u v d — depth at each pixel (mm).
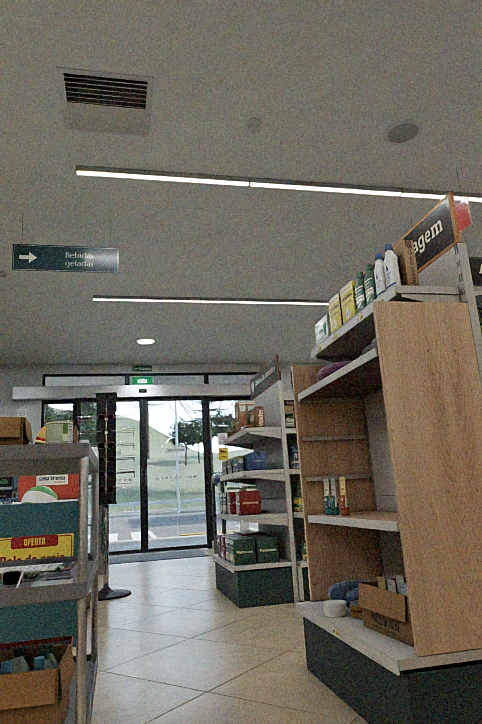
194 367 8489
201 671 2327
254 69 2678
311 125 3114
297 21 2419
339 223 4282
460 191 3579
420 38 2551
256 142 3235
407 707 1480
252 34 2474
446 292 1856
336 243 4628
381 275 1954
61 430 1534
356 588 2111
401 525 1588
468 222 3492
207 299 5700
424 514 1607
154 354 7820
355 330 2220
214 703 1959
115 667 2454
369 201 3979
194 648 2687
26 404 7830
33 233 4157
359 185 3751
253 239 4466
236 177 3562
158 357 7998
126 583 4951
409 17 2432
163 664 2457
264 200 3881
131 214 3965
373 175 3650
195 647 2704
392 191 3797
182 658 2532
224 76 2712
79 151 3222
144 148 3230
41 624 2840
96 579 2100
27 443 1613
